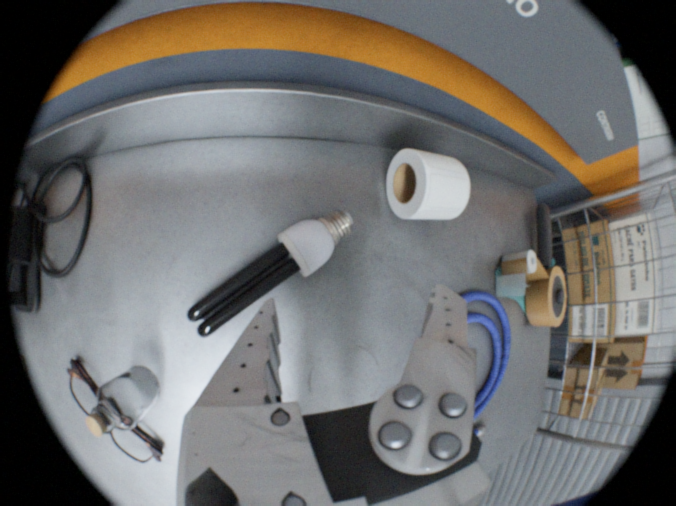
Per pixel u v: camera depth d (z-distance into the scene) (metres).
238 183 0.208
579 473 0.437
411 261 0.262
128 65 0.083
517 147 0.285
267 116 0.192
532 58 0.099
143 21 0.054
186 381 0.163
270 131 0.216
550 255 0.331
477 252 0.305
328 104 0.188
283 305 0.208
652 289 0.215
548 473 0.648
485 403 0.265
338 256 0.233
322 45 0.134
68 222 0.125
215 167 0.201
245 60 0.134
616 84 0.070
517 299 0.328
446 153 0.288
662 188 0.178
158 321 0.163
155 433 0.135
